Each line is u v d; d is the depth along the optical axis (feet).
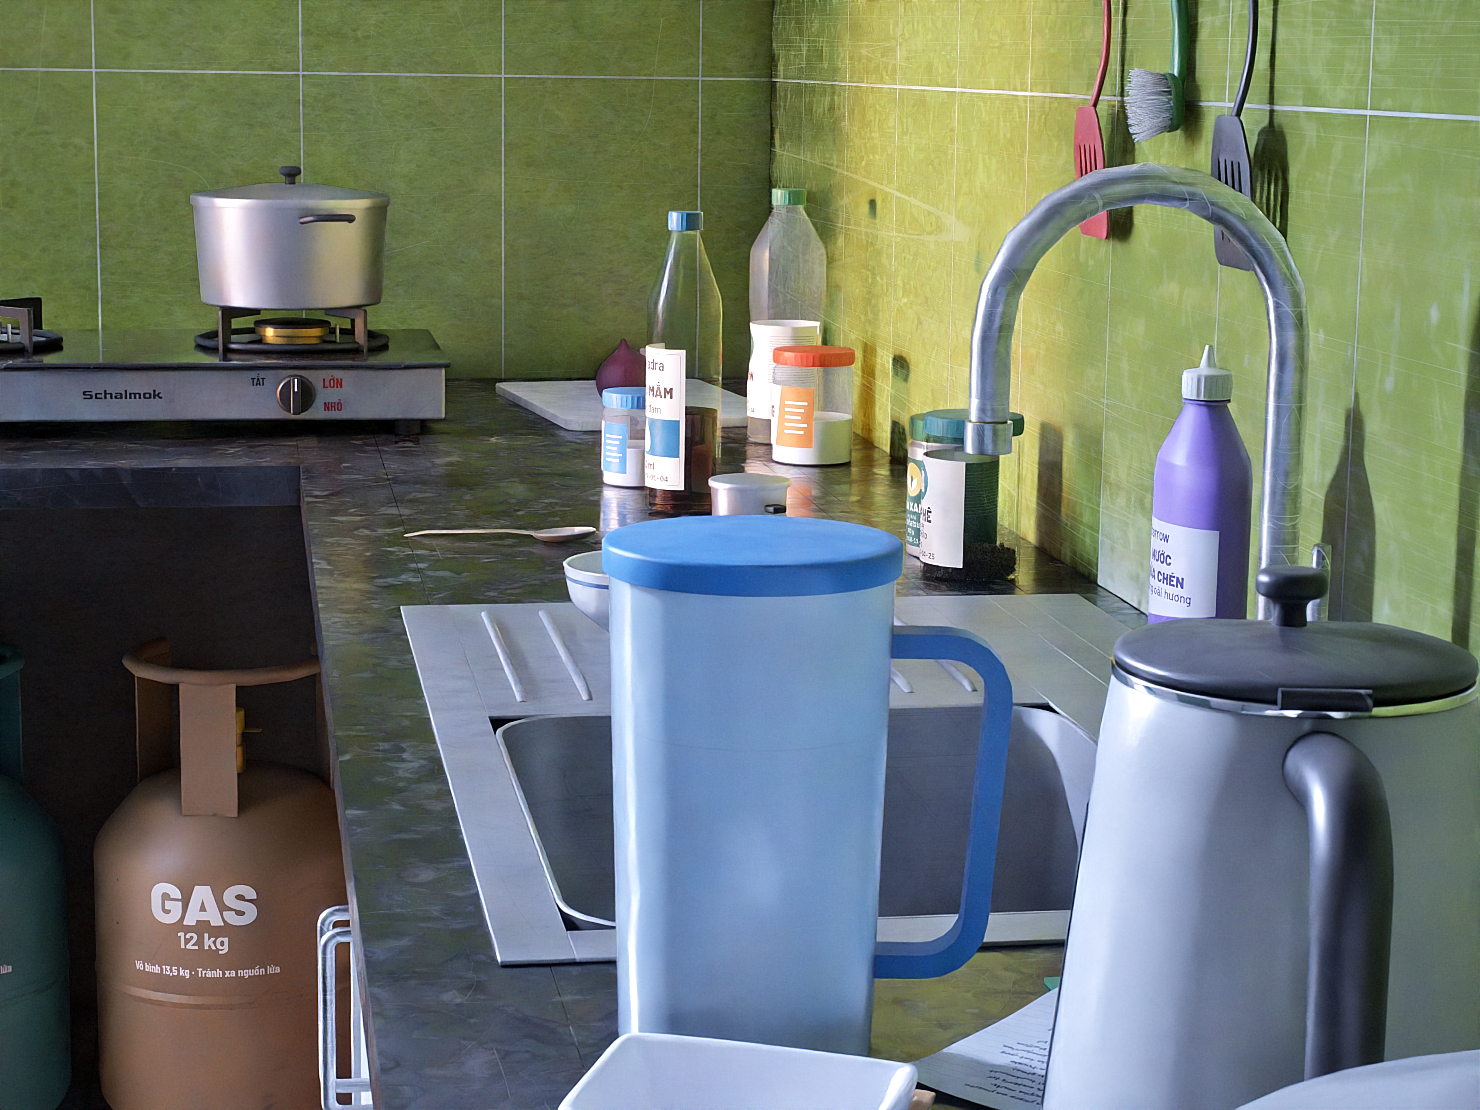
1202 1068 2.902
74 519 11.590
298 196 10.031
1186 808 2.903
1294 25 5.883
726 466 9.331
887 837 5.885
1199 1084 2.904
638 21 11.609
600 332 11.813
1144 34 6.866
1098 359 7.280
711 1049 3.393
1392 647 2.974
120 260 11.430
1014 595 7.098
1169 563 5.652
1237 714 2.872
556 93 11.605
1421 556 5.286
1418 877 2.883
